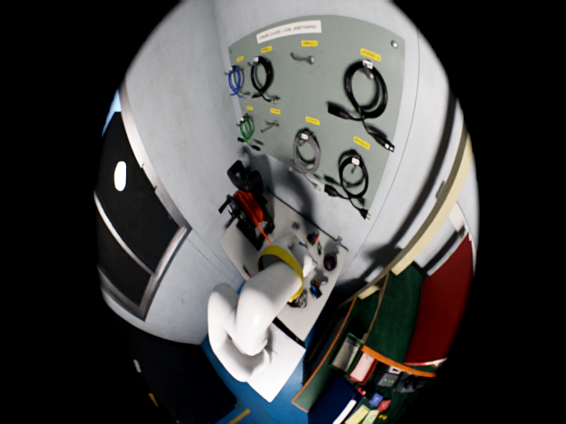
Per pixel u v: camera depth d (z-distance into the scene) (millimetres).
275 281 251
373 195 400
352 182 443
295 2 146
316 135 439
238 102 615
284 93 407
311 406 388
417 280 308
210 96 520
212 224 882
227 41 350
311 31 201
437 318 111
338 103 312
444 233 187
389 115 219
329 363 519
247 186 550
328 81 286
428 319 160
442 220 133
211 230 890
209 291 1052
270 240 795
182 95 381
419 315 227
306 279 666
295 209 880
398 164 282
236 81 494
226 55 418
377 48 130
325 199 629
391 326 274
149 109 245
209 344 1129
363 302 649
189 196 654
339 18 130
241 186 560
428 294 220
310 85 330
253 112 572
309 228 800
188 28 166
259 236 816
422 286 283
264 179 937
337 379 421
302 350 498
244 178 705
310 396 429
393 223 398
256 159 853
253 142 727
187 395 325
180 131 464
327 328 1071
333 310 1242
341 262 678
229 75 421
